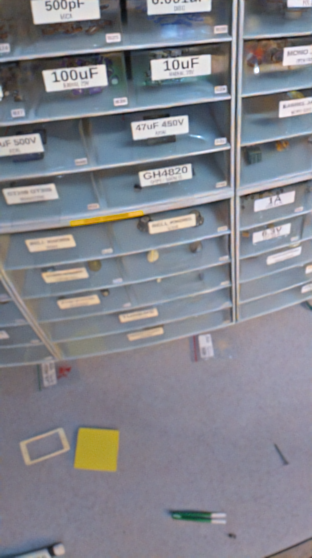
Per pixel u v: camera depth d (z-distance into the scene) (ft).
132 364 1.908
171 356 2.010
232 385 1.864
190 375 1.899
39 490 1.027
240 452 1.459
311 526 1.068
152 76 1.082
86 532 0.893
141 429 1.513
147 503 1.115
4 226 1.052
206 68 1.144
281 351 2.120
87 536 0.874
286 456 1.449
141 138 1.145
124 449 1.379
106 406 1.604
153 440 1.463
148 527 0.993
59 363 1.795
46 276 1.195
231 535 1.003
